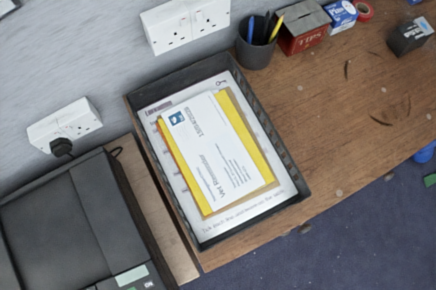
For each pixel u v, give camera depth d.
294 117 0.706
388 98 0.722
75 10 0.436
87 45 0.520
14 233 0.695
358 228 1.424
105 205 0.698
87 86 0.626
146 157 1.074
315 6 0.681
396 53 0.745
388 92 0.726
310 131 0.698
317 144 0.690
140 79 0.702
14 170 0.755
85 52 0.534
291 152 0.685
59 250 0.688
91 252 0.689
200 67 0.690
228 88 0.712
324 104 0.715
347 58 0.748
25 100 0.553
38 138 0.625
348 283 1.358
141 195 0.860
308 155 0.684
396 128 0.702
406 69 0.745
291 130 0.698
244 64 0.720
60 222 0.705
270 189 0.656
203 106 0.689
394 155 0.685
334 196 0.661
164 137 0.678
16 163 0.731
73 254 0.687
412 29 0.697
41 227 0.701
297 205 0.657
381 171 0.675
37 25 0.418
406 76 0.739
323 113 0.709
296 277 1.369
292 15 0.672
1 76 0.462
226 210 0.645
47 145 0.668
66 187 0.727
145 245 0.679
